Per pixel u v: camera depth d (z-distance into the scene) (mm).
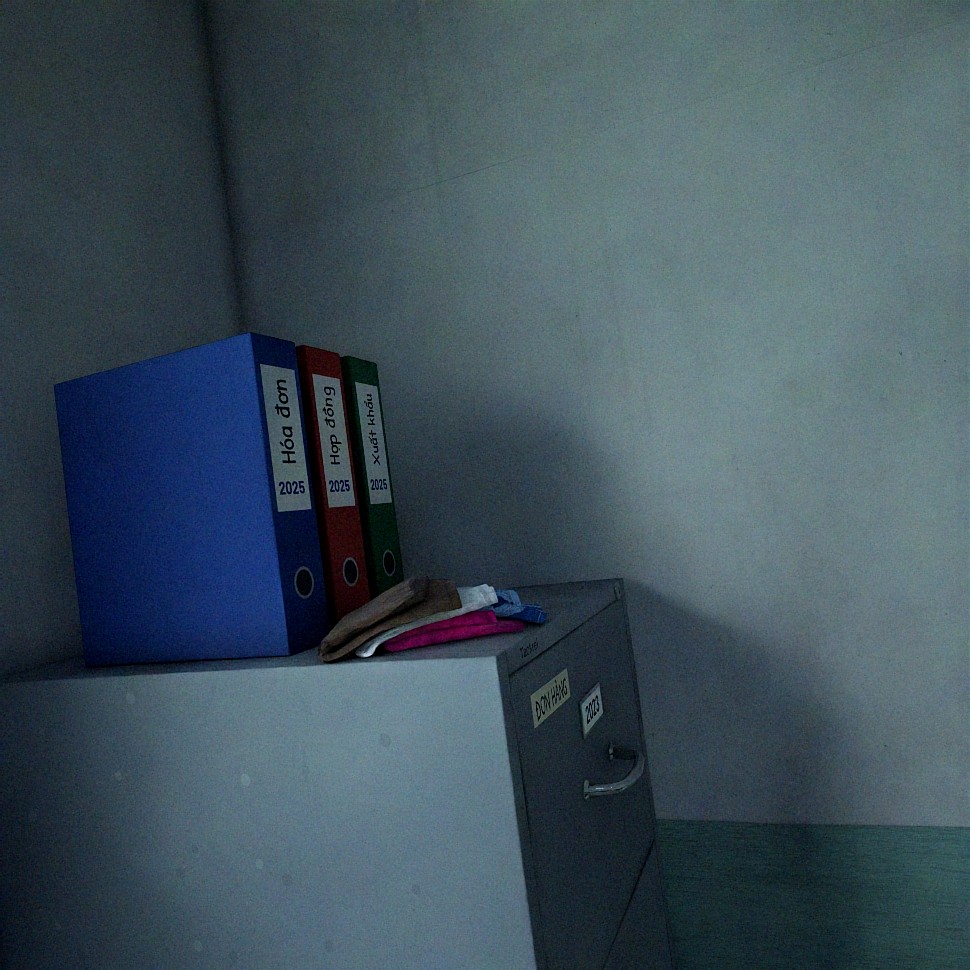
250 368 746
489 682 608
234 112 1350
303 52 1294
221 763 710
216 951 716
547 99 1137
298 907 680
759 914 1045
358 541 871
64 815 787
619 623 988
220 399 762
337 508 841
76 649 968
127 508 815
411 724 635
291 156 1307
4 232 952
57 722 788
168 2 1287
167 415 790
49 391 981
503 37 1161
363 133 1254
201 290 1266
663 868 1093
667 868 1091
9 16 1001
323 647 664
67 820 785
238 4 1343
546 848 650
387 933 647
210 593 772
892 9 968
